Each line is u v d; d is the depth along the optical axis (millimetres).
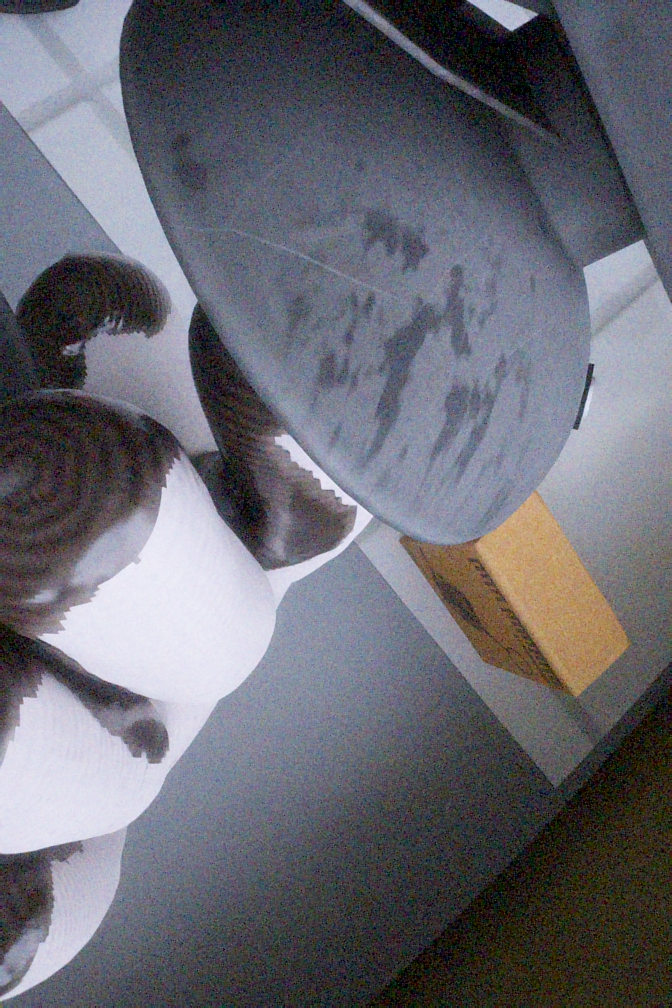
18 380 71
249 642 59
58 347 86
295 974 276
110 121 260
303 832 279
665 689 333
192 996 264
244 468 55
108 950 255
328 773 283
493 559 226
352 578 287
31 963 57
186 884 264
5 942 56
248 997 270
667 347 335
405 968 291
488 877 303
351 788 285
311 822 280
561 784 315
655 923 254
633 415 328
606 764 351
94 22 258
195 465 125
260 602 60
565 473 315
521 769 309
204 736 268
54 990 248
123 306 88
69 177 255
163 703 104
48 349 86
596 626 237
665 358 335
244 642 55
